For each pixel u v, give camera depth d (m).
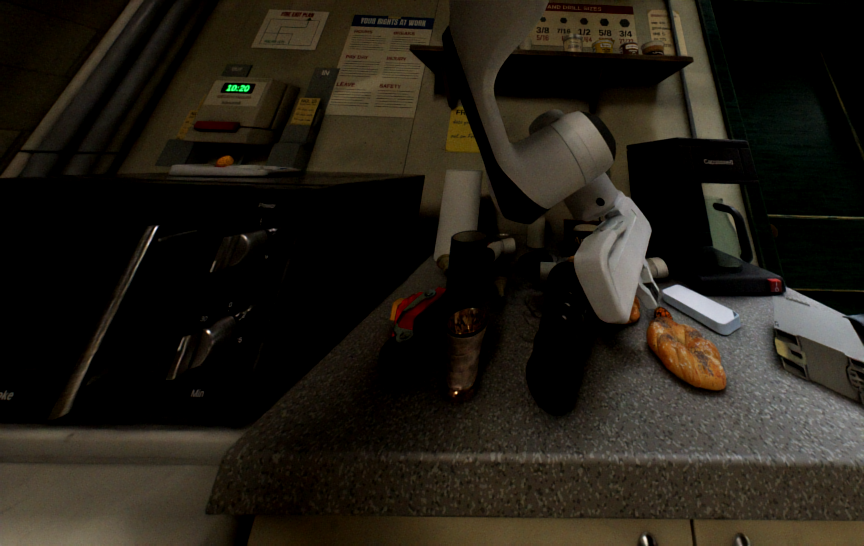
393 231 0.499
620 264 0.283
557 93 0.950
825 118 1.074
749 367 0.281
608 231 0.302
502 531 0.200
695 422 0.218
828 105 1.095
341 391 0.235
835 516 0.182
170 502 0.195
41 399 0.236
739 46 1.188
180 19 0.919
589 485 0.183
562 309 0.281
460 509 0.178
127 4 0.885
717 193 0.841
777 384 0.259
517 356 0.285
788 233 0.902
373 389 0.238
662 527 0.203
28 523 0.182
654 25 1.071
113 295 0.231
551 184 0.241
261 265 0.278
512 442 0.197
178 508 0.192
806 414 0.228
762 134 1.041
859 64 1.114
